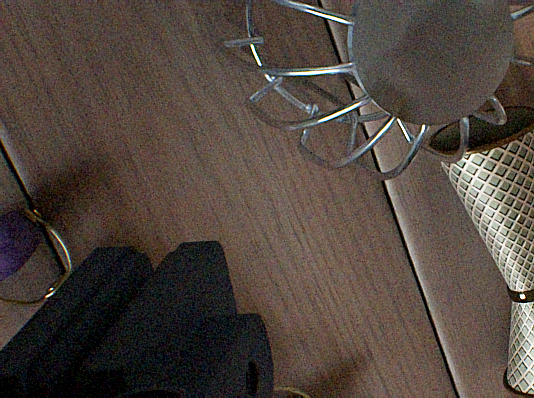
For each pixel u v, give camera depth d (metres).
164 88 0.408
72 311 0.160
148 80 0.405
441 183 0.463
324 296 0.454
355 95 0.439
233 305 0.183
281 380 0.454
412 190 0.459
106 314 0.165
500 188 0.431
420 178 0.459
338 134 0.440
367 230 0.454
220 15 0.410
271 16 0.418
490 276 0.484
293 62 0.426
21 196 0.398
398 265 0.464
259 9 0.416
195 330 0.167
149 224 0.418
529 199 0.438
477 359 0.491
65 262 0.409
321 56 0.429
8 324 0.406
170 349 0.158
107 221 0.411
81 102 0.398
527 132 0.424
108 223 0.411
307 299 0.451
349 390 0.468
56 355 0.151
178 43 0.407
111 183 0.409
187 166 0.418
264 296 0.443
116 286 0.169
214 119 0.418
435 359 0.482
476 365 0.492
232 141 0.423
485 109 0.464
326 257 0.450
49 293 0.398
